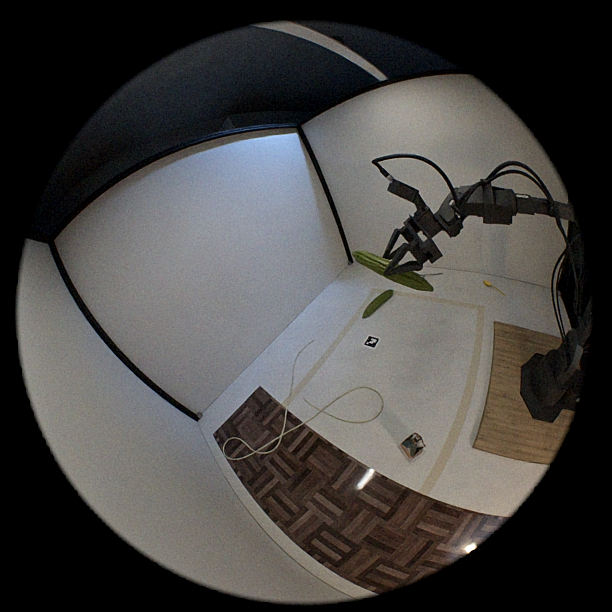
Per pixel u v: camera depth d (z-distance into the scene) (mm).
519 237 345
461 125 251
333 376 563
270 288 770
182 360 559
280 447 430
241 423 535
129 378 372
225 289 637
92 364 230
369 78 736
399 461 295
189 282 541
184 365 565
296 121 1113
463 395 328
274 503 298
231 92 642
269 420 514
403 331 578
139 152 501
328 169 774
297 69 561
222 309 642
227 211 575
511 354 293
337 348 647
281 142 631
